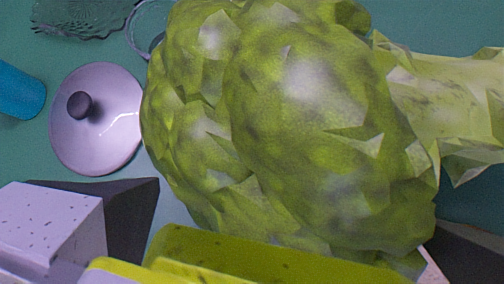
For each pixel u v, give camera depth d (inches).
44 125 16.67
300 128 2.68
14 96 15.42
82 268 2.20
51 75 18.55
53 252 2.33
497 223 7.39
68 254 2.49
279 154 2.85
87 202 3.12
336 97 2.62
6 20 24.96
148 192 4.48
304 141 2.65
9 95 15.15
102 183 4.15
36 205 3.15
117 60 16.45
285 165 2.82
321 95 2.67
